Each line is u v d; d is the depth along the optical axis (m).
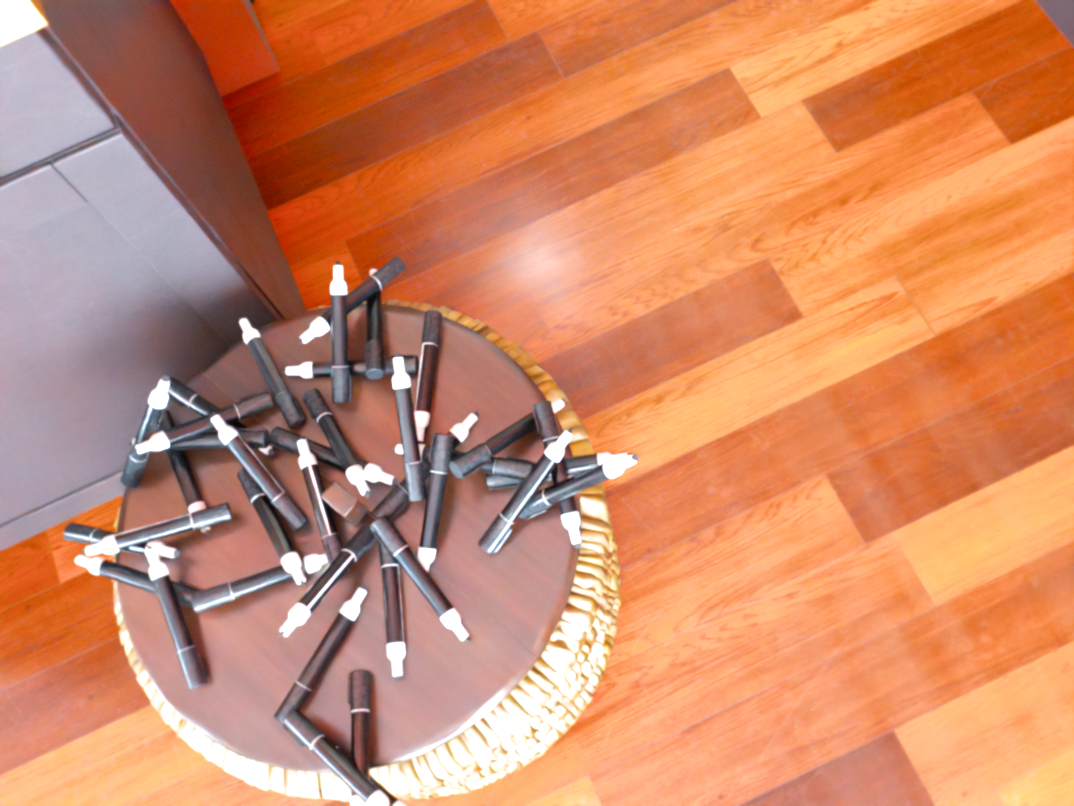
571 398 1.502
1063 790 1.261
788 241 1.549
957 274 1.503
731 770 1.309
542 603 0.944
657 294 1.543
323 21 1.785
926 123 1.592
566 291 1.561
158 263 1.015
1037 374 1.440
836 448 1.435
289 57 1.767
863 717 1.314
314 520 0.995
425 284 1.591
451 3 1.769
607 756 1.331
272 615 0.968
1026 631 1.327
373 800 0.857
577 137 1.651
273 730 0.932
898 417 1.440
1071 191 1.527
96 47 0.894
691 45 1.687
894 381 1.458
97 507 1.524
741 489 1.430
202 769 1.380
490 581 0.956
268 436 1.009
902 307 1.495
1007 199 1.534
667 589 1.394
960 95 1.602
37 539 1.517
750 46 1.674
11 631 1.474
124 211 0.933
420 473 0.965
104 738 1.408
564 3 1.743
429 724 0.919
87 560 0.993
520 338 1.543
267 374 1.036
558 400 1.005
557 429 0.965
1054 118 1.571
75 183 0.879
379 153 1.681
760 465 1.438
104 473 1.345
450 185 1.646
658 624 1.380
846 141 1.596
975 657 1.323
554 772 1.331
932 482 1.405
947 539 1.377
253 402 1.020
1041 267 1.492
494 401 1.016
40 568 1.501
